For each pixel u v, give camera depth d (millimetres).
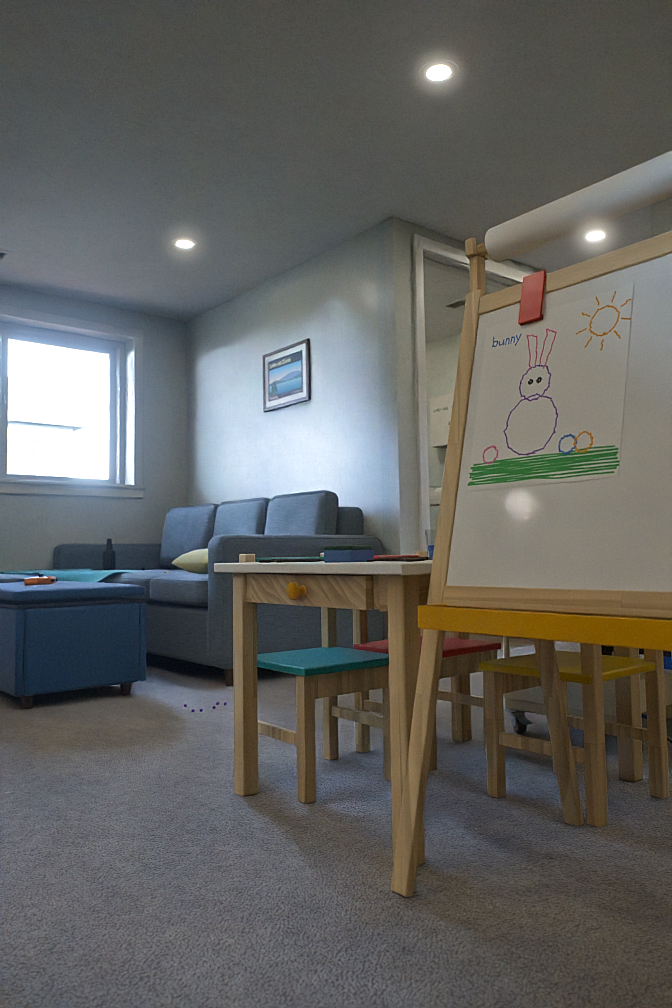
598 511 1054
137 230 3712
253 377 4498
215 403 4830
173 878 1228
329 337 3950
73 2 2181
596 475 1069
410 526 3546
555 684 1406
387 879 1211
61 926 1074
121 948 1011
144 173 3161
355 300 3797
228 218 3596
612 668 1519
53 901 1153
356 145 2971
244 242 3875
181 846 1363
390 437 3571
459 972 940
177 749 2048
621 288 1116
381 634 3481
